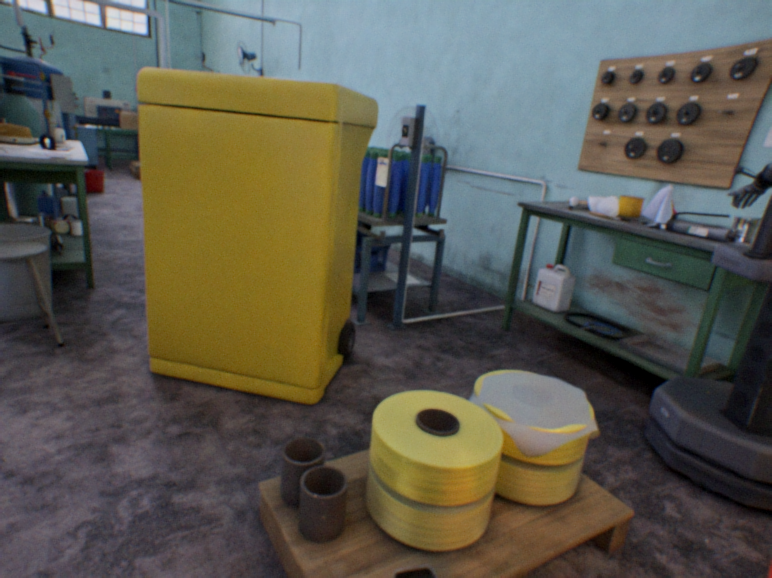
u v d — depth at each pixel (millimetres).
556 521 1448
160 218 2069
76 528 1446
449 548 1295
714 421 1829
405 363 2602
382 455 1303
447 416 1429
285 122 1841
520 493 1481
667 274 2276
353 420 2064
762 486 1752
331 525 1290
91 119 9860
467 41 3903
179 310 2163
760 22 2346
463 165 4047
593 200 2684
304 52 6486
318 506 1264
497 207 3760
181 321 2175
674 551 1566
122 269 3667
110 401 2051
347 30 5487
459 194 4115
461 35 3955
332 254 2024
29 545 1397
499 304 3660
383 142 5045
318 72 6185
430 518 1263
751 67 2329
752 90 2344
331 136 1821
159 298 2171
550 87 3278
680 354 2574
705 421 1822
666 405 1955
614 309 3011
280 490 1449
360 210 3100
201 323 2153
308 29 6328
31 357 2339
